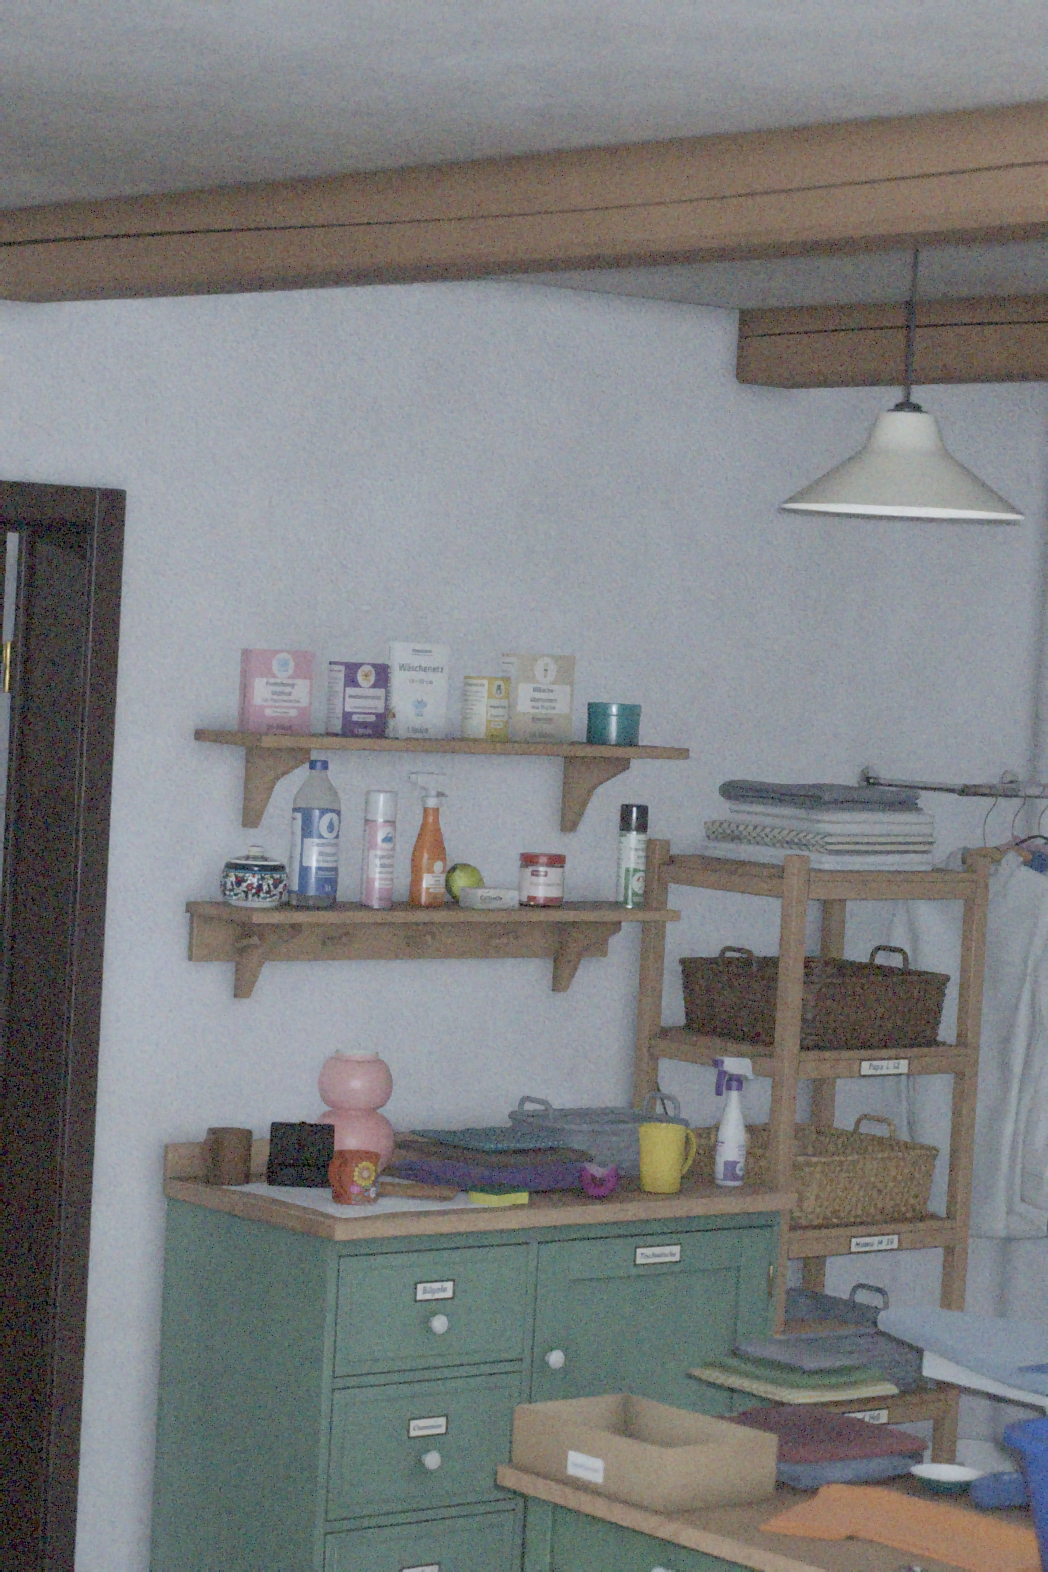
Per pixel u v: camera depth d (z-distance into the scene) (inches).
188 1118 267.21
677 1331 270.00
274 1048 271.35
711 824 291.00
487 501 280.06
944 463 207.97
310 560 270.70
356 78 181.13
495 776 282.07
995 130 179.33
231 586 266.72
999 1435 318.21
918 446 208.42
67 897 260.45
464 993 281.52
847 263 254.64
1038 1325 219.64
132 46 174.63
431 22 163.35
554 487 283.82
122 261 237.80
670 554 291.13
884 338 281.54
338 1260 251.18
